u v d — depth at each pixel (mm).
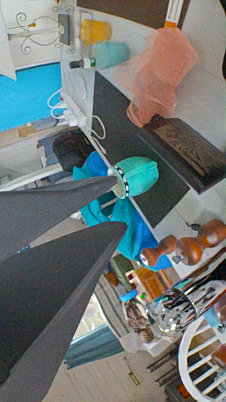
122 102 446
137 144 470
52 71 1101
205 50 203
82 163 2398
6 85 1012
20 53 882
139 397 2484
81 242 76
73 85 691
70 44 526
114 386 2579
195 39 205
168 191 433
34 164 3362
